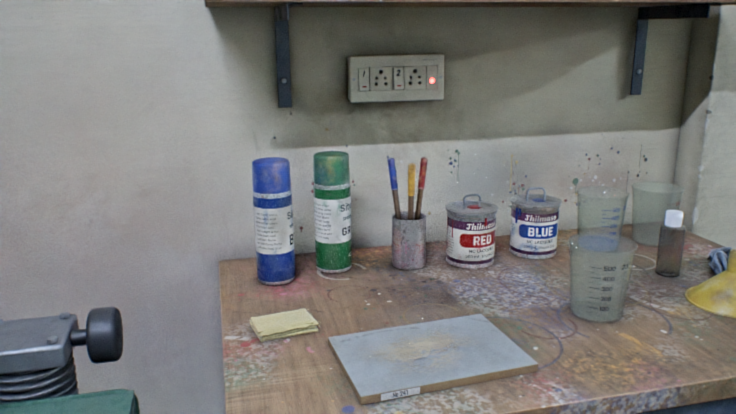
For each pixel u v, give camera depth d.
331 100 1.232
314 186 1.144
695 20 1.367
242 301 1.051
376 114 1.260
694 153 1.398
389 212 1.320
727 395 0.819
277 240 1.092
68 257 1.187
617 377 0.813
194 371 1.305
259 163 1.064
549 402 0.760
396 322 0.971
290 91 1.191
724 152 1.388
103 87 1.128
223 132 1.198
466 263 1.186
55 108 1.118
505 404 0.757
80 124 1.134
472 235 1.169
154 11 1.116
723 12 1.299
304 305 1.034
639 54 1.347
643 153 1.432
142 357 1.271
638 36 1.335
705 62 1.348
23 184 1.136
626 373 0.822
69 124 1.130
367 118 1.258
